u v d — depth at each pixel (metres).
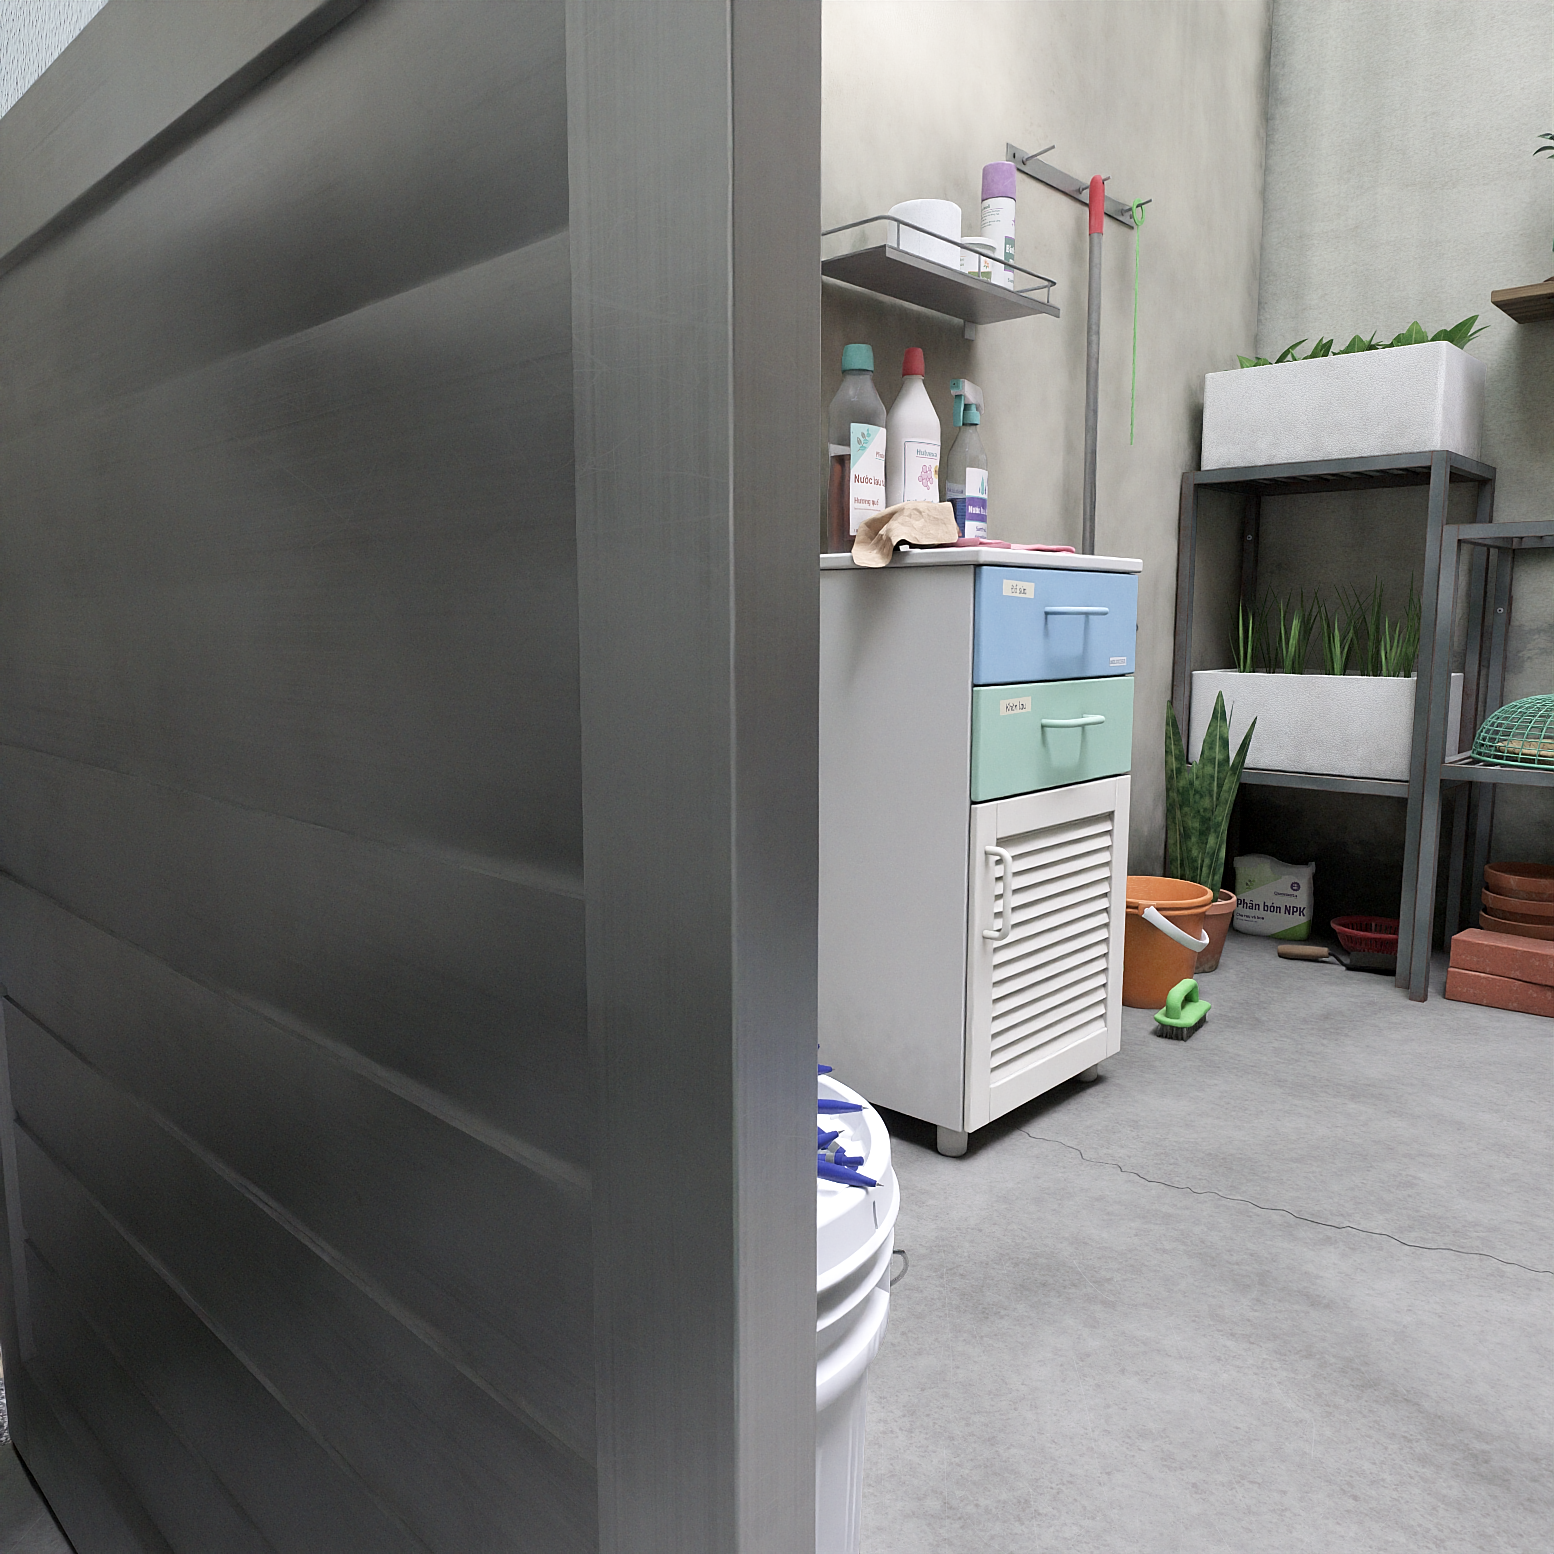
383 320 0.454
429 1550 0.534
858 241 1.783
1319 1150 1.682
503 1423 0.470
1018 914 1.674
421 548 0.450
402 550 0.460
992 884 1.603
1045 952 1.740
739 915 0.333
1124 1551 0.958
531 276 0.386
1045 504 2.231
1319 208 2.732
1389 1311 1.290
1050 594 1.645
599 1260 0.394
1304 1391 1.157
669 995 0.355
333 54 0.461
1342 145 2.687
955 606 1.550
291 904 0.563
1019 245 2.092
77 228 0.680
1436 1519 0.992
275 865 0.572
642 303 0.335
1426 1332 1.252
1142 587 2.543
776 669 0.335
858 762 1.684
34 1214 0.973
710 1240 0.353
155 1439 0.798
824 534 1.786
